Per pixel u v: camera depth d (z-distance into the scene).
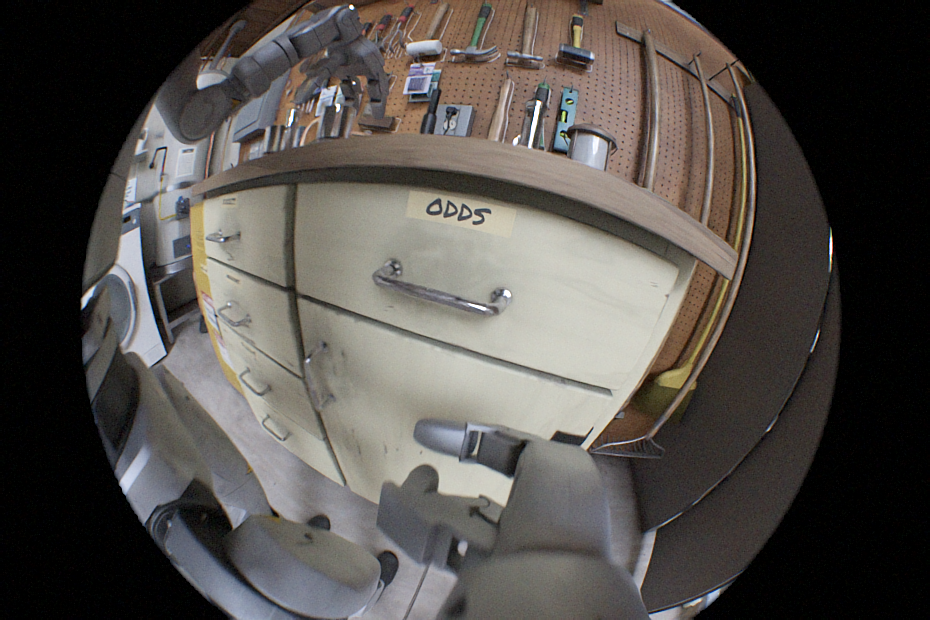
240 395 0.750
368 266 0.208
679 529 0.316
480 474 0.299
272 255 0.238
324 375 0.296
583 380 0.199
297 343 0.297
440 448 0.132
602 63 0.322
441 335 0.217
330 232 0.204
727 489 0.229
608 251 0.152
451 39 0.391
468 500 0.130
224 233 0.257
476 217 0.168
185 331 0.877
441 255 0.187
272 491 0.476
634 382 0.205
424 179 0.182
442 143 0.128
